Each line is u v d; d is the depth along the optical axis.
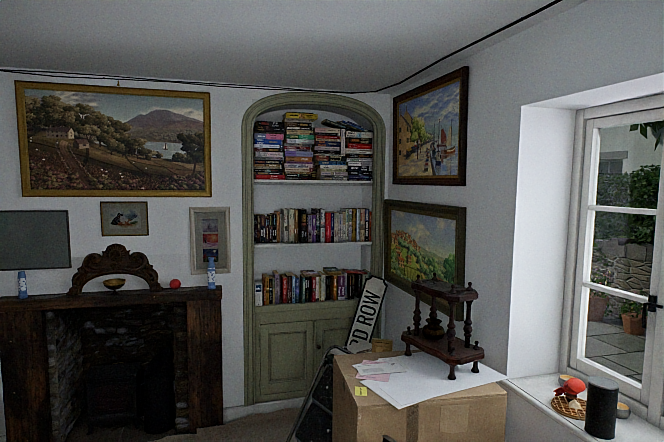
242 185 3.138
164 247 3.058
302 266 3.654
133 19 1.869
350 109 3.318
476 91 2.304
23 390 2.793
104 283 2.864
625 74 1.480
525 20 1.828
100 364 3.535
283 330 3.365
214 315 3.076
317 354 3.461
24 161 2.756
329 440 2.682
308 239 3.378
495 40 2.089
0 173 2.747
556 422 1.805
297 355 3.431
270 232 3.359
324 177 3.352
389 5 1.689
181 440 3.061
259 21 1.875
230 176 3.130
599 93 1.682
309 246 3.653
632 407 1.803
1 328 2.725
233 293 3.222
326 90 3.255
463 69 2.340
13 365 2.763
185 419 3.158
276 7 1.721
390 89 3.223
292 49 2.269
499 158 2.130
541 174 2.042
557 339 2.167
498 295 2.156
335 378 2.191
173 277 3.095
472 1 1.643
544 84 1.837
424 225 2.841
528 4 1.664
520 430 2.018
